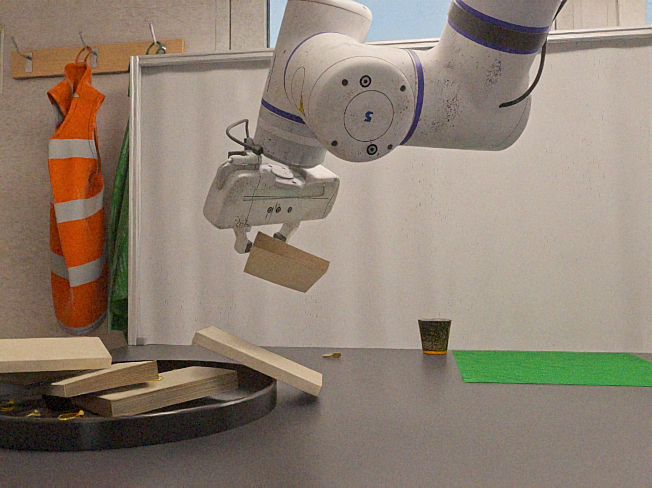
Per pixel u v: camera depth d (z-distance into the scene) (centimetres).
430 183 130.6
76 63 165.6
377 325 131.4
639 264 124.0
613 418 68.9
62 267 163.1
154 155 140.6
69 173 156.8
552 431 63.5
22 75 176.8
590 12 150.7
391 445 58.7
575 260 125.8
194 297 138.2
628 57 125.6
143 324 139.6
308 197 81.1
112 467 52.5
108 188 172.7
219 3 168.5
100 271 161.3
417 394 82.3
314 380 78.6
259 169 74.3
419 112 60.0
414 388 86.4
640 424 66.3
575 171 126.4
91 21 175.4
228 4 168.0
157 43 165.1
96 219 159.7
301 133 70.7
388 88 54.5
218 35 168.2
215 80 138.7
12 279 177.2
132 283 137.7
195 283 138.3
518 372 98.8
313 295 134.1
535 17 55.8
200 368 83.2
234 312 136.2
